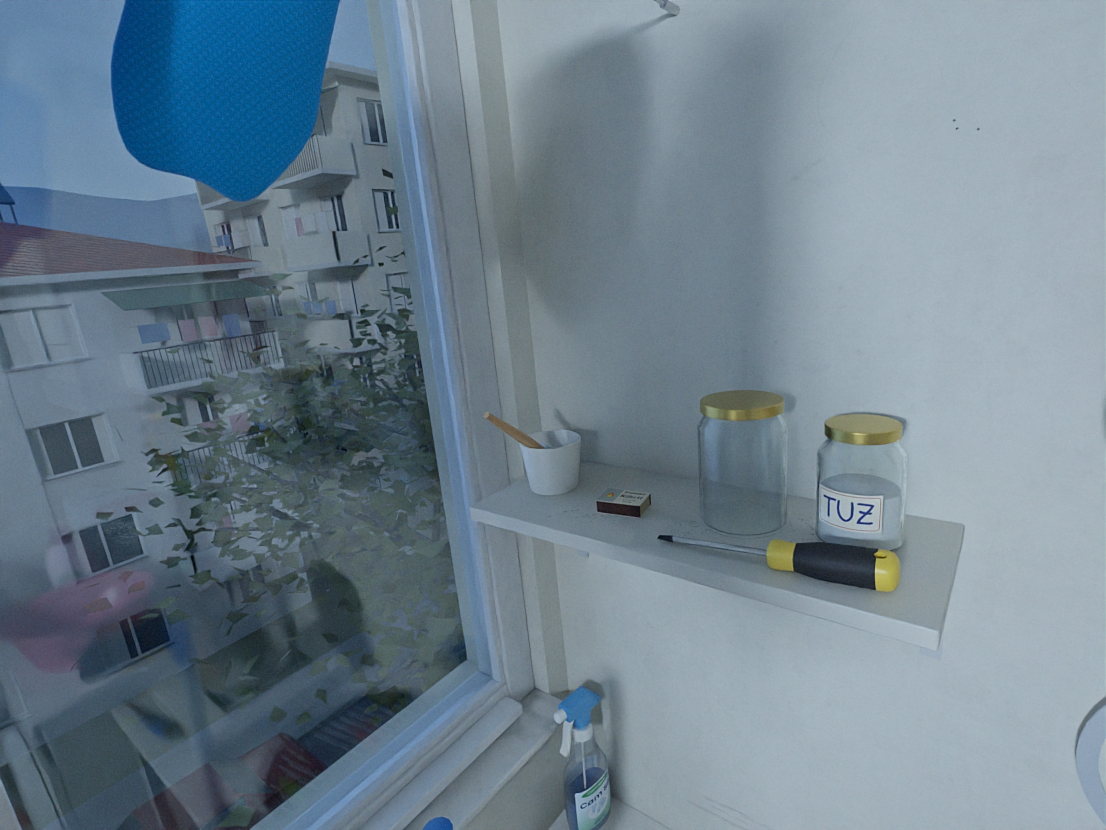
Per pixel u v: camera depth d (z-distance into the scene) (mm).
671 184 673
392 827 730
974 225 514
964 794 648
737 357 678
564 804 1043
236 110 270
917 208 537
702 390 716
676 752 901
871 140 545
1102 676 542
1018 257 502
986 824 642
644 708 919
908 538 562
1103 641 535
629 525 643
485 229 799
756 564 542
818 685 723
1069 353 498
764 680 770
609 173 718
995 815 633
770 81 584
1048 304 498
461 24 735
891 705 673
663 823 961
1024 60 468
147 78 258
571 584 948
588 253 766
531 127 770
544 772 986
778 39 570
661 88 652
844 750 724
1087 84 450
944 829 672
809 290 612
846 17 532
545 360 859
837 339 607
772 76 581
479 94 746
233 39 265
